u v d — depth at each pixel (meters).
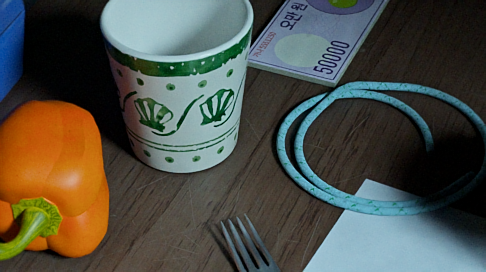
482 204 0.691
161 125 0.687
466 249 0.663
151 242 0.672
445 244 0.666
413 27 0.834
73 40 0.829
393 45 0.817
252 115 0.760
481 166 0.717
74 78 0.794
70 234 0.641
